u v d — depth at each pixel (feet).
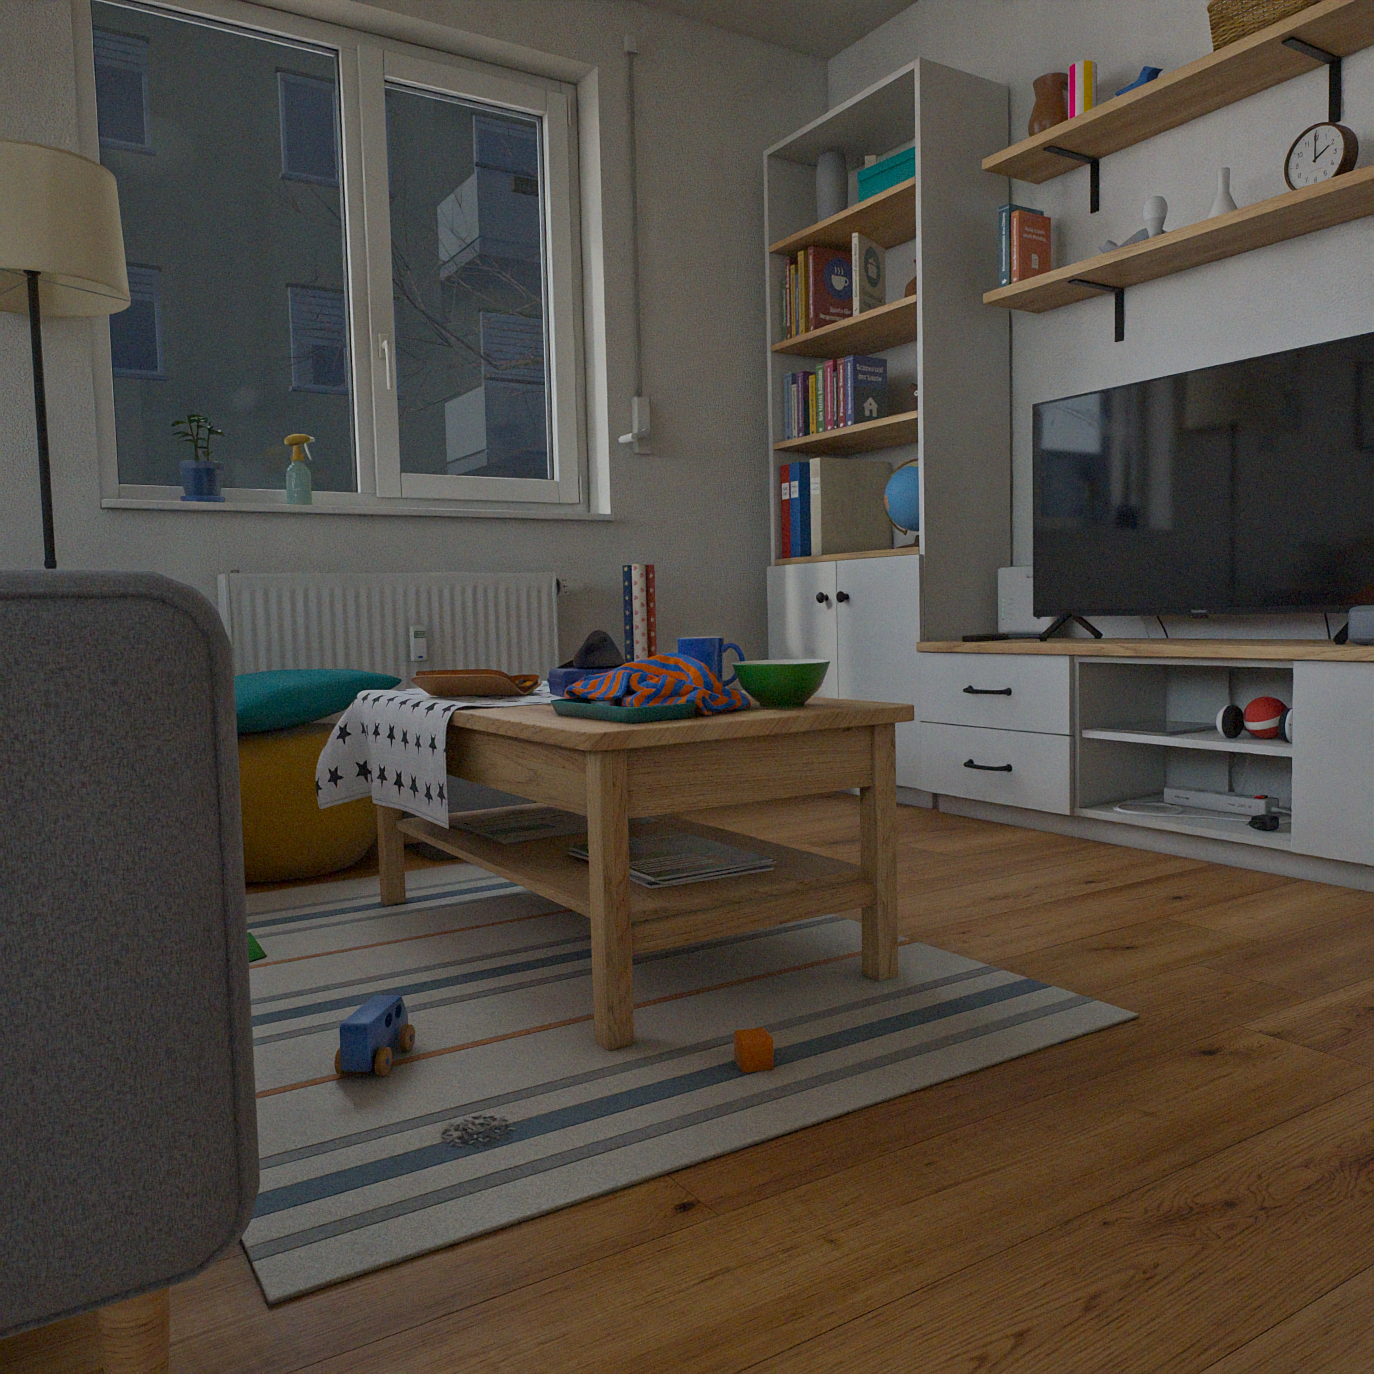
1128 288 9.570
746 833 9.471
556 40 10.868
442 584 10.079
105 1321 2.401
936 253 10.071
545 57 10.909
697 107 11.737
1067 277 9.240
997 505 10.624
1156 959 5.868
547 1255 3.289
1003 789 9.388
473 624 10.255
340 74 10.286
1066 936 6.313
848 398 11.105
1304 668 7.211
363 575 9.702
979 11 10.753
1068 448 9.395
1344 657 6.959
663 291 11.620
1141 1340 2.845
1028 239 9.767
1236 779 9.003
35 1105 2.124
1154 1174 3.667
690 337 11.817
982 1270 3.161
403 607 9.904
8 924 2.094
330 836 8.066
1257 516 8.059
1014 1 10.400
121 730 2.181
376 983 5.736
